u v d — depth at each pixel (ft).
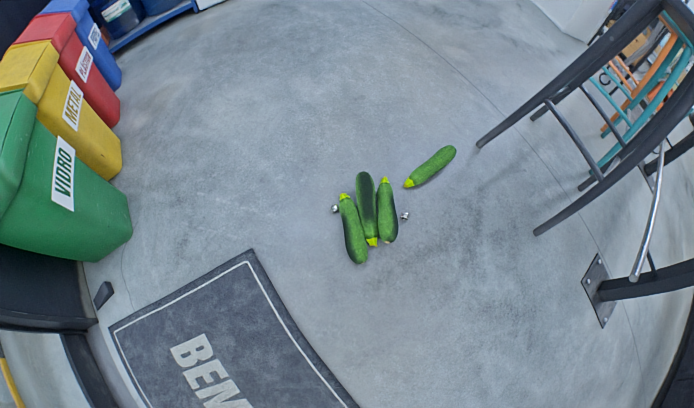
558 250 2.079
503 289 1.930
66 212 1.075
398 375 1.637
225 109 2.545
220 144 2.368
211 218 2.070
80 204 1.245
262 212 2.121
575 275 1.967
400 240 2.085
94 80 1.889
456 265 2.014
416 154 2.417
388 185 2.158
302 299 1.861
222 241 1.999
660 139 0.773
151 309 1.661
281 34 3.117
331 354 1.696
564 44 3.920
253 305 1.786
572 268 1.999
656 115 1.029
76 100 1.449
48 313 0.896
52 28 0.928
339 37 3.110
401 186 2.277
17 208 0.635
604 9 3.083
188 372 1.480
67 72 1.363
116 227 1.689
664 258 1.990
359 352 1.712
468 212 2.208
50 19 0.915
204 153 2.321
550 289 1.918
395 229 1.868
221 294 1.797
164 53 3.010
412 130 2.527
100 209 1.514
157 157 2.282
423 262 2.018
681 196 2.584
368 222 1.989
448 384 1.595
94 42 1.903
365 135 2.472
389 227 1.863
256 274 1.886
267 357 1.626
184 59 2.920
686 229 2.228
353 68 2.853
